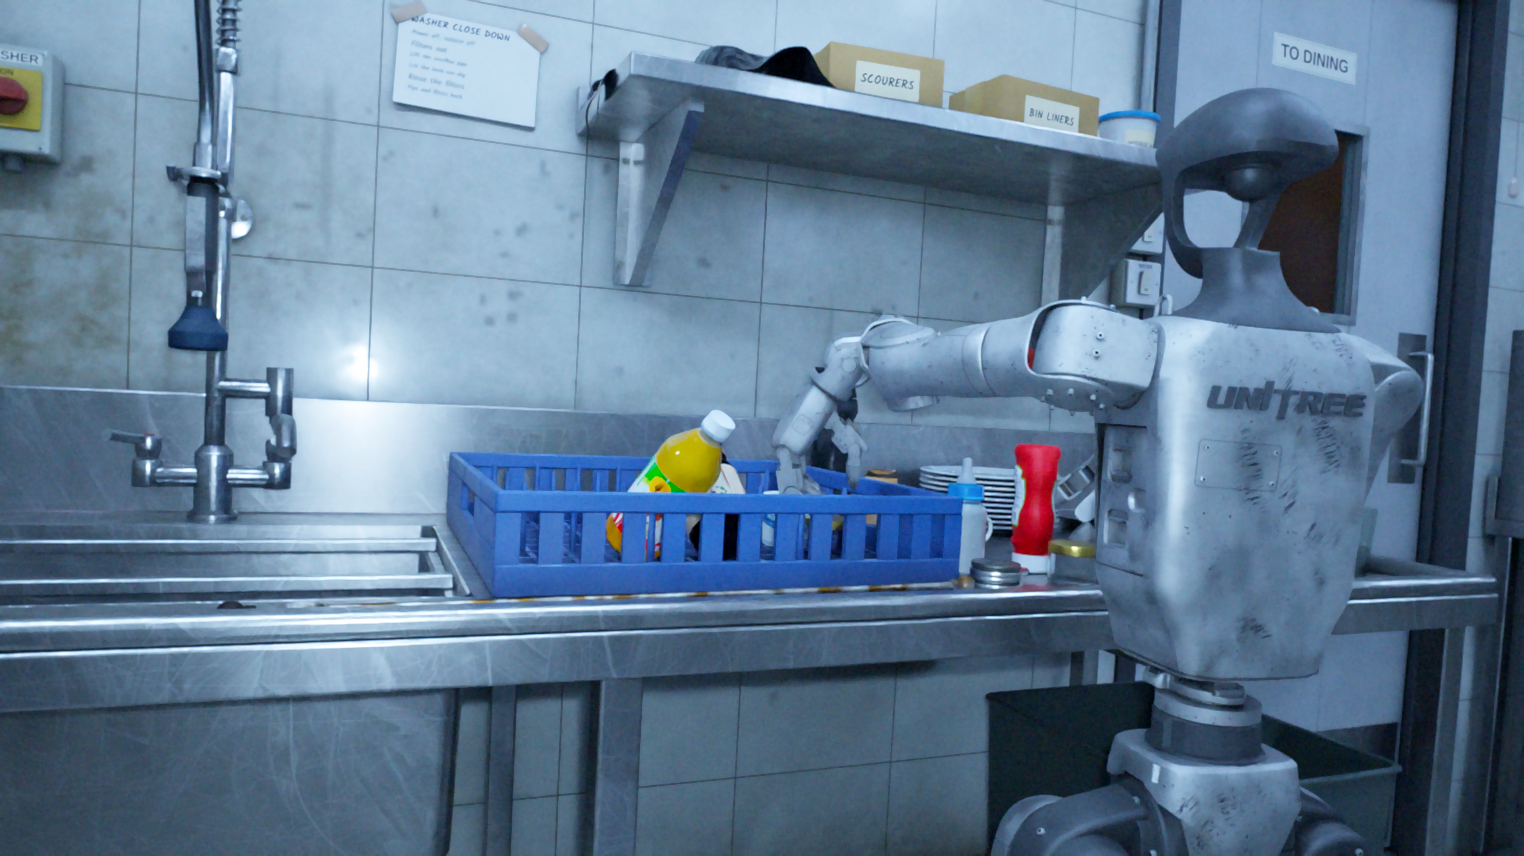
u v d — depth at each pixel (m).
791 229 1.664
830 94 1.317
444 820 0.924
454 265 1.466
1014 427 1.857
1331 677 2.338
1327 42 2.210
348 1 1.390
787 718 1.717
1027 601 0.959
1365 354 0.833
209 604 0.822
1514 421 2.329
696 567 0.980
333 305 1.407
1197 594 0.777
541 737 1.557
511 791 1.471
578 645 0.796
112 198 1.298
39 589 0.876
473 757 1.519
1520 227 2.380
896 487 1.211
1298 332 0.788
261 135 1.360
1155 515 0.783
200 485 1.271
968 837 1.875
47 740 0.793
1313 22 2.191
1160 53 1.925
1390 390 0.840
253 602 0.838
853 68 1.409
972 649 0.939
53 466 1.267
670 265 1.589
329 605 0.809
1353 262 2.281
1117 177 1.602
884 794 1.800
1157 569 0.783
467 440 1.459
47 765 0.795
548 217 1.513
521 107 1.482
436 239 1.454
